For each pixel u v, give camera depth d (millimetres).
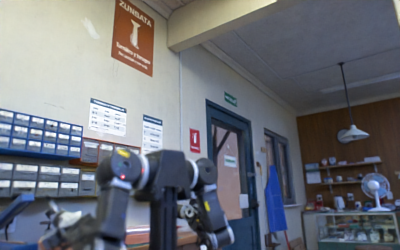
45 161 1437
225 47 3185
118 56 1982
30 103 1428
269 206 3631
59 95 1565
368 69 3872
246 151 3536
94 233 660
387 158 4694
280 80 4120
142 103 2097
